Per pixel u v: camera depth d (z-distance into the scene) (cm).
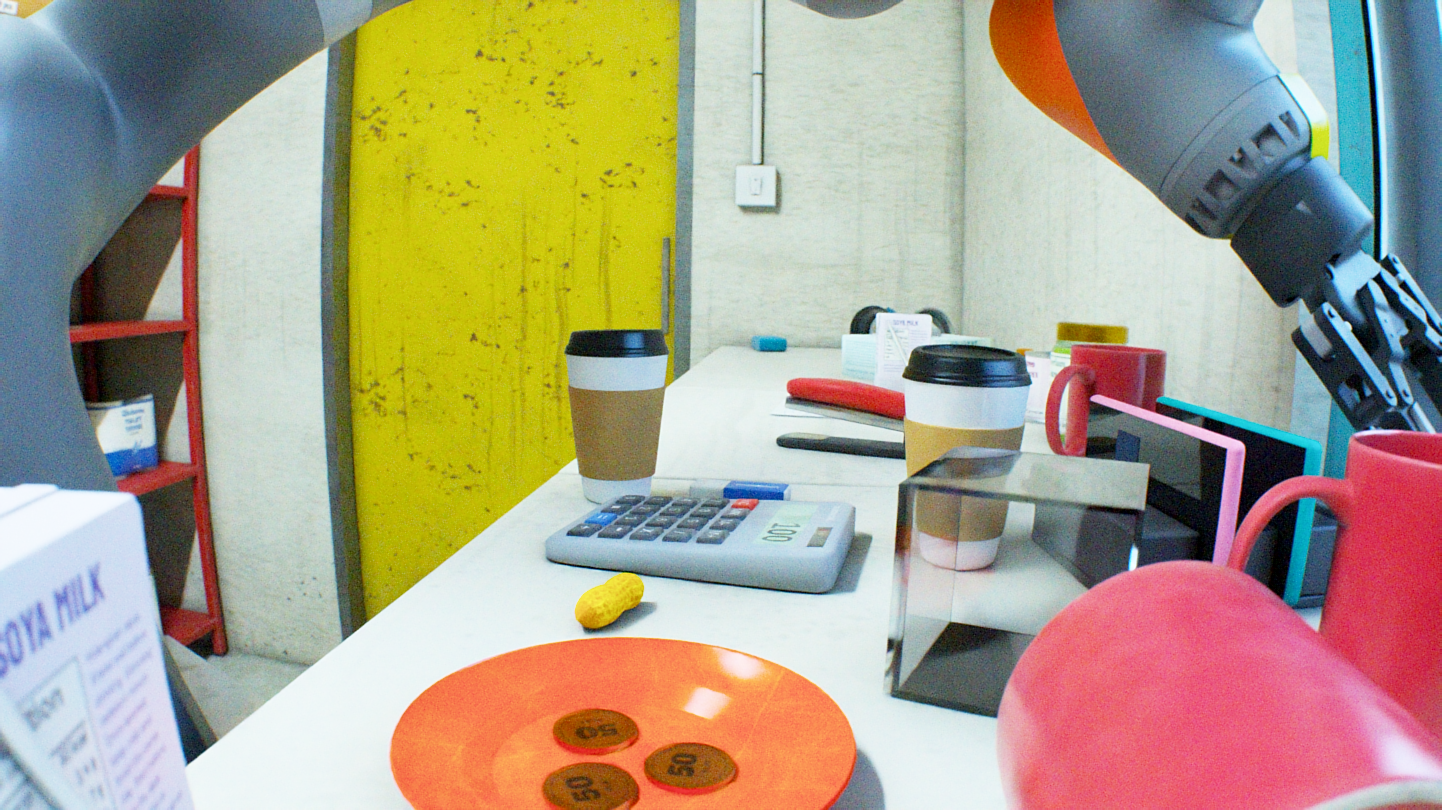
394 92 200.4
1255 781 9.1
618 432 51.9
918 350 41.7
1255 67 36.4
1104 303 92.6
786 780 21.2
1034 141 121.9
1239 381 59.8
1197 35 36.6
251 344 204.7
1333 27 47.5
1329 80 48.1
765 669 27.1
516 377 205.9
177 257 204.4
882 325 101.6
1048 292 116.0
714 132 185.4
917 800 21.8
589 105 195.7
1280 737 9.7
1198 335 67.6
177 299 205.9
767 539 40.5
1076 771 12.7
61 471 33.7
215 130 198.7
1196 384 67.9
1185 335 70.4
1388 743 8.6
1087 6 39.0
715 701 26.2
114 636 10.7
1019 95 129.7
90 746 9.5
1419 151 51.4
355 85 201.3
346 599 210.1
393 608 34.9
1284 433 33.5
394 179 203.2
